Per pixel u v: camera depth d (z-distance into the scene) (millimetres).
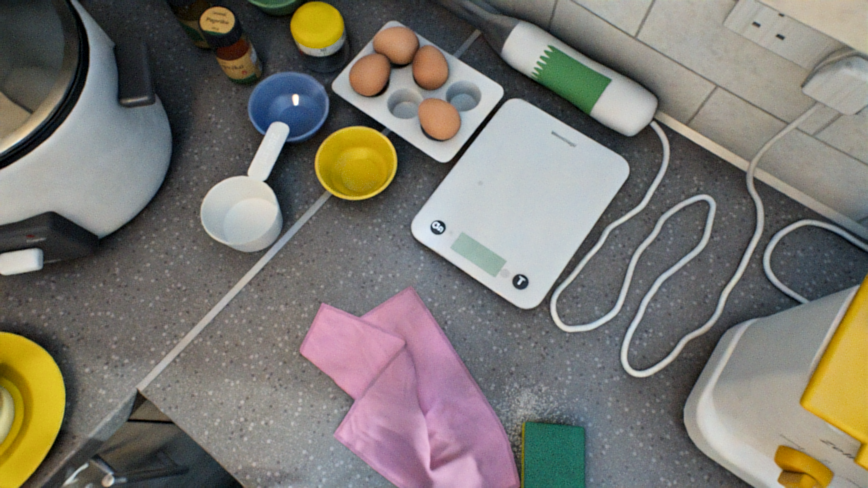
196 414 631
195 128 739
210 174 719
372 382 627
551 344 650
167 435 843
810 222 688
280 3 791
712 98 668
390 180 671
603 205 684
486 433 620
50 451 622
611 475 609
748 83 624
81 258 686
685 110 707
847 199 667
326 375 641
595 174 696
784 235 689
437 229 673
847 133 602
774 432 500
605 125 720
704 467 612
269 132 684
